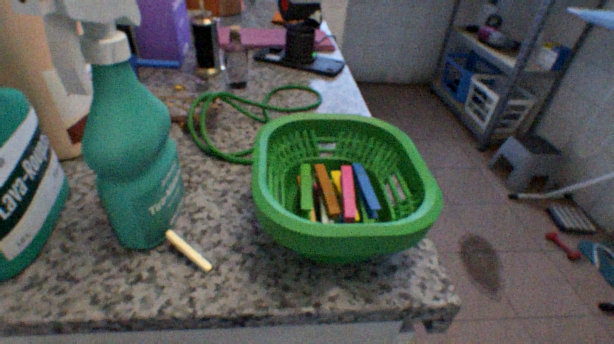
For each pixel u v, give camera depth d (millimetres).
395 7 2527
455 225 1595
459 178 1886
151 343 298
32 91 355
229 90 594
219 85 608
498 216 1660
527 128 2103
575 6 1775
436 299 291
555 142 1898
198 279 294
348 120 378
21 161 283
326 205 315
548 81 1945
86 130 249
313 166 391
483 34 2127
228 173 411
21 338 278
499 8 2357
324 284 297
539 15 1640
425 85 2903
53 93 366
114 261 303
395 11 2545
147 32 614
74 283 284
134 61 582
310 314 278
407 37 2673
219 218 352
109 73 240
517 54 2021
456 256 1449
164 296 279
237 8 1007
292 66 685
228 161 430
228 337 301
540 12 1634
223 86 605
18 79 345
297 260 316
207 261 303
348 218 306
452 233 1553
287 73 669
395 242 252
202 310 271
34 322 258
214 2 961
